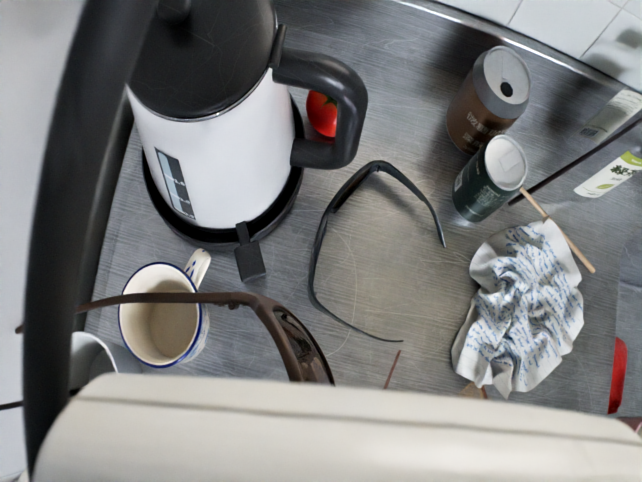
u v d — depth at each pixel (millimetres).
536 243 553
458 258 554
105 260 525
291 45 591
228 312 526
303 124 547
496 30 509
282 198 535
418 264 549
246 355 518
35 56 364
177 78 326
